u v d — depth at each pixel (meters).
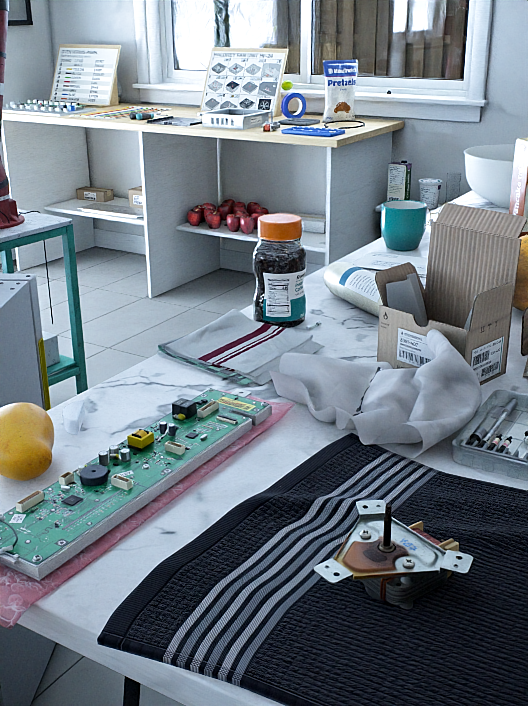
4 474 0.868
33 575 0.724
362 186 3.883
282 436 0.976
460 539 0.773
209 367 1.141
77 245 5.170
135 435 0.903
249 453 0.940
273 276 1.264
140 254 5.117
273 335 1.235
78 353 2.998
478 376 1.088
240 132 3.710
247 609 0.693
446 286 1.168
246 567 0.744
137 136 4.874
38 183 4.812
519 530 0.781
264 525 0.804
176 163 4.324
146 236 4.246
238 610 0.692
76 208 4.830
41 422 0.901
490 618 0.680
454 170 3.963
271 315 1.286
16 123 4.599
